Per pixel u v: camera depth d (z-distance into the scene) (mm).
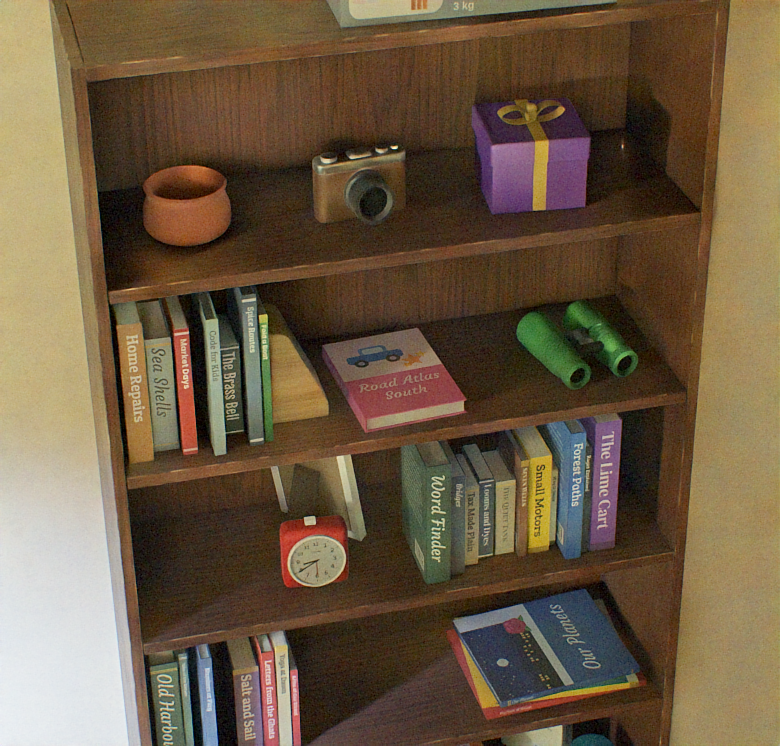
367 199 2436
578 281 2843
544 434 2772
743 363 3010
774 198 2872
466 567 2740
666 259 2640
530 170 2468
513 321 2804
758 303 2960
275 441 2530
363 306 2766
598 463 2694
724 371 3008
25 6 2425
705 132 2440
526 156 2452
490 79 2640
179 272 2361
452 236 2438
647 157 2641
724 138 2796
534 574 2724
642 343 2743
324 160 2440
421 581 2713
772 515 3184
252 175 2605
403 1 2271
